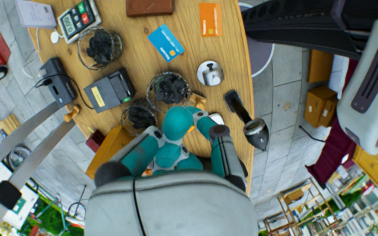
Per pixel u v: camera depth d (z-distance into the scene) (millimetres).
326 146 891
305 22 221
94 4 219
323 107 1004
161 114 406
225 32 289
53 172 1807
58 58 281
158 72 339
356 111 107
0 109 1020
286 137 1503
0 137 1322
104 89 302
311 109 1165
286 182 2215
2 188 122
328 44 235
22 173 187
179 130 76
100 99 315
